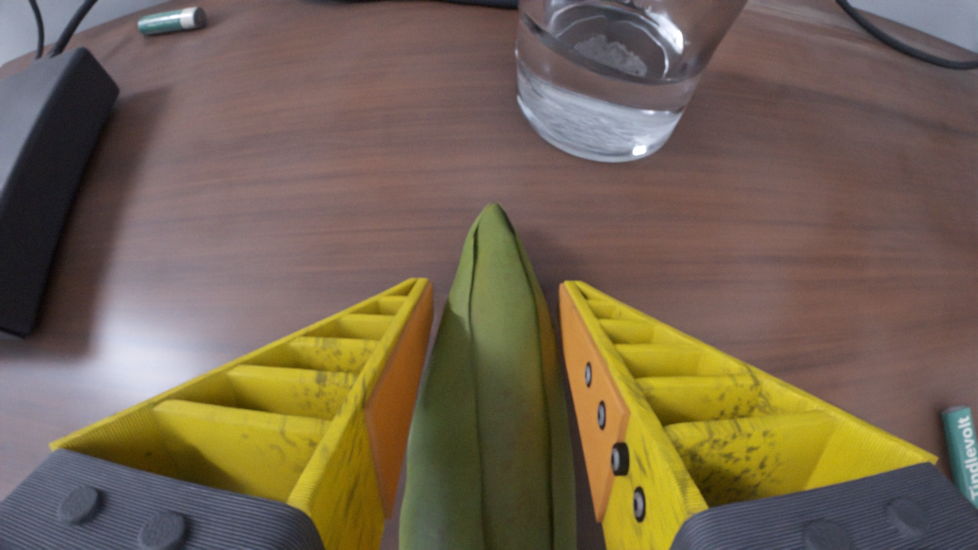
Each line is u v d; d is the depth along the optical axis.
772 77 0.155
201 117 0.145
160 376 0.108
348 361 0.064
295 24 0.164
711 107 0.146
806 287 0.120
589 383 0.065
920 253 0.125
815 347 0.112
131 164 0.138
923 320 0.115
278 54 0.157
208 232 0.126
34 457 0.096
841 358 0.111
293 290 0.119
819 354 0.112
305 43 0.159
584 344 0.071
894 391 0.106
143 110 0.149
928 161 0.143
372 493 0.050
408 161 0.134
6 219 0.095
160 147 0.140
